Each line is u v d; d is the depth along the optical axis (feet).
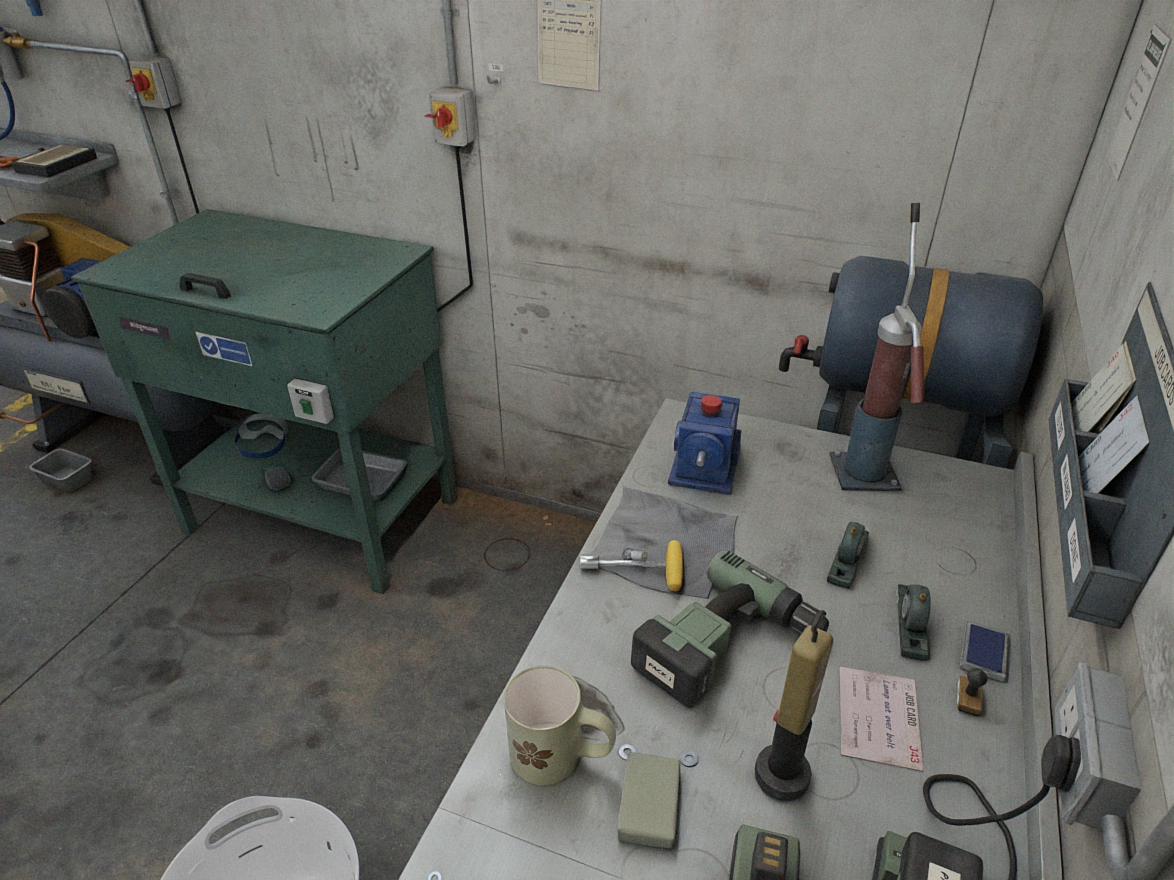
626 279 7.429
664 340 7.639
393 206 7.907
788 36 5.875
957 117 5.774
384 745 7.054
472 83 6.929
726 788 3.567
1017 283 5.449
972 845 3.368
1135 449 3.281
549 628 4.273
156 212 9.091
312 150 7.889
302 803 5.656
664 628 3.950
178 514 8.988
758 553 4.701
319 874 6.035
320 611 8.249
